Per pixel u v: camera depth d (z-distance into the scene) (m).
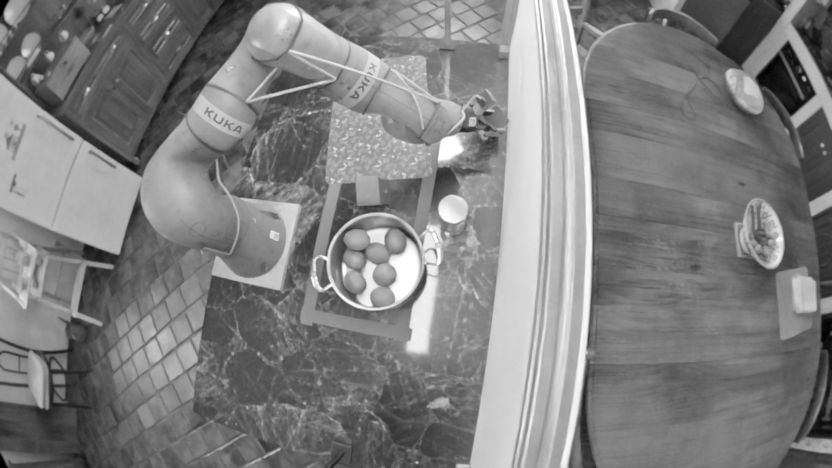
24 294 0.951
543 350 0.287
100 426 1.445
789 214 0.894
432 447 0.802
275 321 0.917
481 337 0.881
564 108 0.367
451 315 0.902
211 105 0.526
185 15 2.012
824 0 0.673
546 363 0.283
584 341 0.286
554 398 0.281
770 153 0.977
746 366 0.759
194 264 1.759
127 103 1.736
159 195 0.539
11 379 0.898
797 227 0.874
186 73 2.248
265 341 0.901
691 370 0.785
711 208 0.924
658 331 0.831
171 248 1.797
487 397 0.742
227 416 0.837
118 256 1.807
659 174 0.968
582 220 0.319
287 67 0.543
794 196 0.914
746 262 0.861
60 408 1.292
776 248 0.773
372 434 0.819
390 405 0.841
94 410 1.479
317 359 0.883
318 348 0.892
